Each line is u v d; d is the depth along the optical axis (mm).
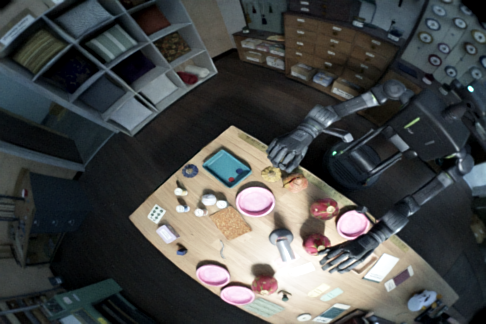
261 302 439
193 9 1060
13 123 966
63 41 551
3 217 700
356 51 787
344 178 1121
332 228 495
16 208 1046
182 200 624
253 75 1882
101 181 1852
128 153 1874
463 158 251
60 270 1612
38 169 1299
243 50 1765
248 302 429
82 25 460
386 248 417
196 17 1207
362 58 815
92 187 1864
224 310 1130
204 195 584
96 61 822
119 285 1382
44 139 1501
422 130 374
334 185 1200
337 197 523
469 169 233
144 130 1928
